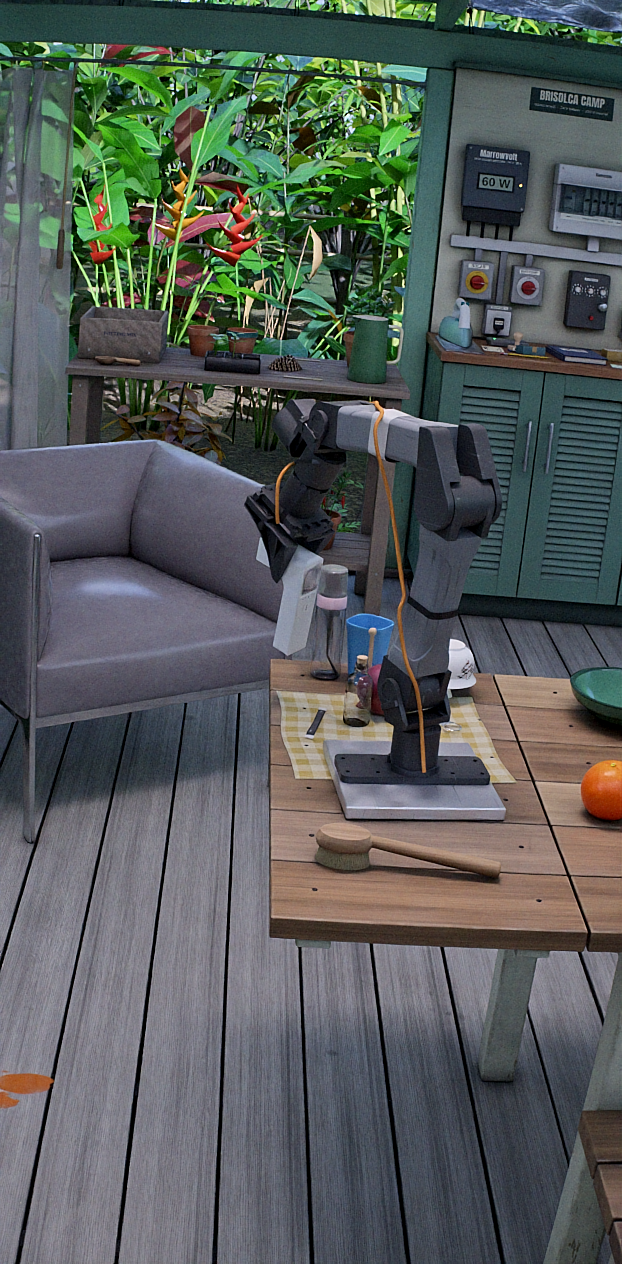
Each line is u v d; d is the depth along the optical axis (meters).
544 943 1.606
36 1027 2.545
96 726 3.838
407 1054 2.579
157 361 4.525
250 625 3.386
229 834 3.337
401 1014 2.702
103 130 6.898
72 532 3.575
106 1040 2.533
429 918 1.608
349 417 1.888
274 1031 2.615
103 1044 2.521
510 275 4.977
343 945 2.923
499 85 4.748
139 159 7.097
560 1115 2.429
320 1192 2.195
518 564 4.883
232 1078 2.466
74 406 4.418
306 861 1.713
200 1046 2.547
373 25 4.685
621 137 4.817
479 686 2.297
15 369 5.039
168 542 3.541
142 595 3.342
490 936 1.601
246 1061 2.518
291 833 1.774
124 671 3.196
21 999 2.624
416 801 1.846
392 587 5.209
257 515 2.040
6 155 4.770
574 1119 2.420
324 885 1.660
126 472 3.701
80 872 3.101
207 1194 2.165
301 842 1.755
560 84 4.750
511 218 4.860
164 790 3.519
